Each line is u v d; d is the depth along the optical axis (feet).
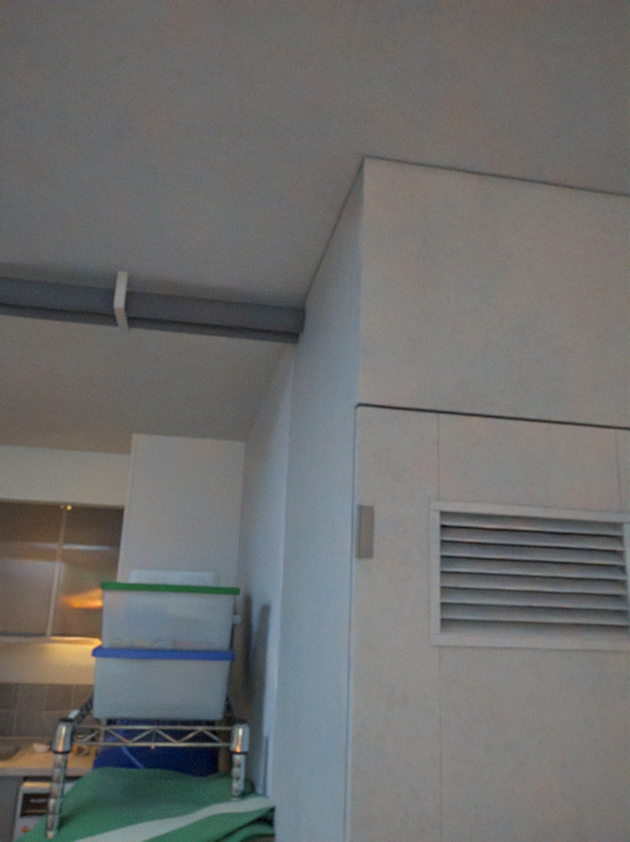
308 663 3.239
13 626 11.956
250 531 6.930
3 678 12.808
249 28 2.319
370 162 2.951
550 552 2.691
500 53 2.380
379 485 2.605
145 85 2.603
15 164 3.131
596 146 2.840
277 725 4.048
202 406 7.143
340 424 2.970
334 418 3.114
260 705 4.893
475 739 2.440
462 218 2.966
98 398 7.005
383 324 2.773
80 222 3.610
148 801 4.351
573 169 2.997
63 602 12.195
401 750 2.385
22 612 12.036
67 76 2.574
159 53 2.444
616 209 3.128
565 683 2.548
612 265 3.048
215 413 7.404
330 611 2.850
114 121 2.813
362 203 2.903
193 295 4.450
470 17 2.238
